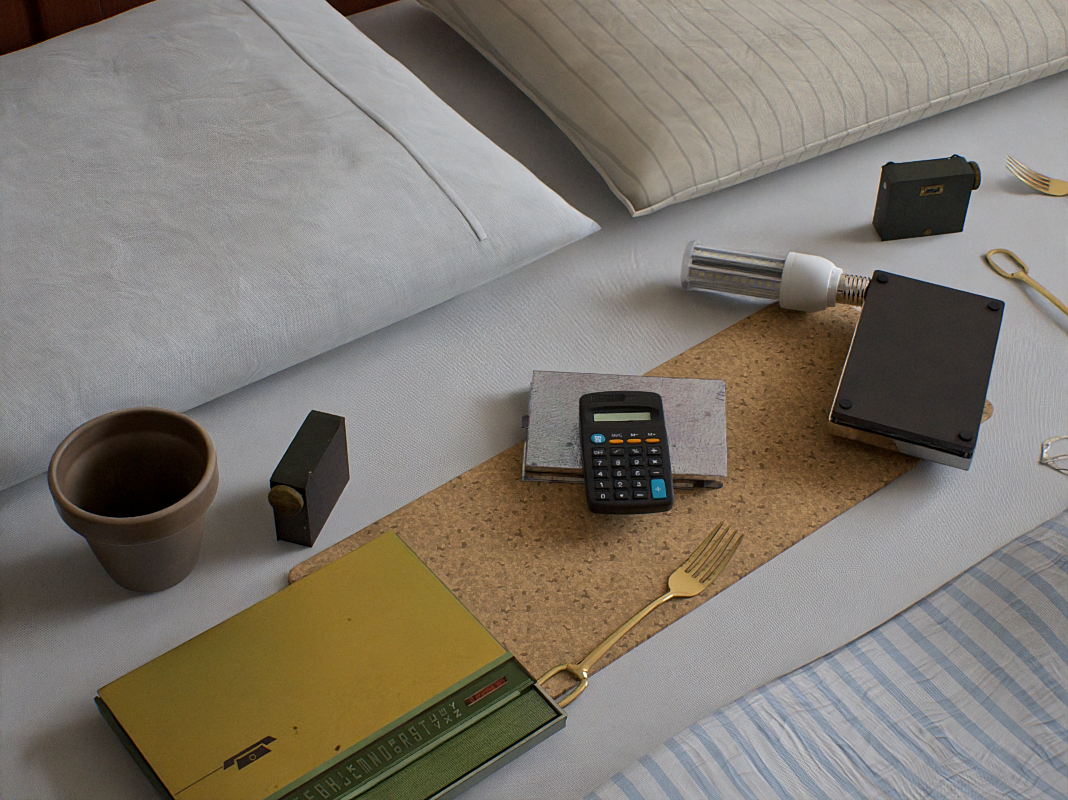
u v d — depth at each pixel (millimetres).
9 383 1239
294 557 1261
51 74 1495
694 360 1419
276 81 1496
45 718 1152
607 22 1614
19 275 1300
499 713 1135
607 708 1166
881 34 1614
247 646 1164
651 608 1215
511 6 1659
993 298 1425
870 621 1225
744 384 1398
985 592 1226
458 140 1468
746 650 1204
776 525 1285
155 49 1525
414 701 1133
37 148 1417
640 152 1512
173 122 1452
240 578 1246
